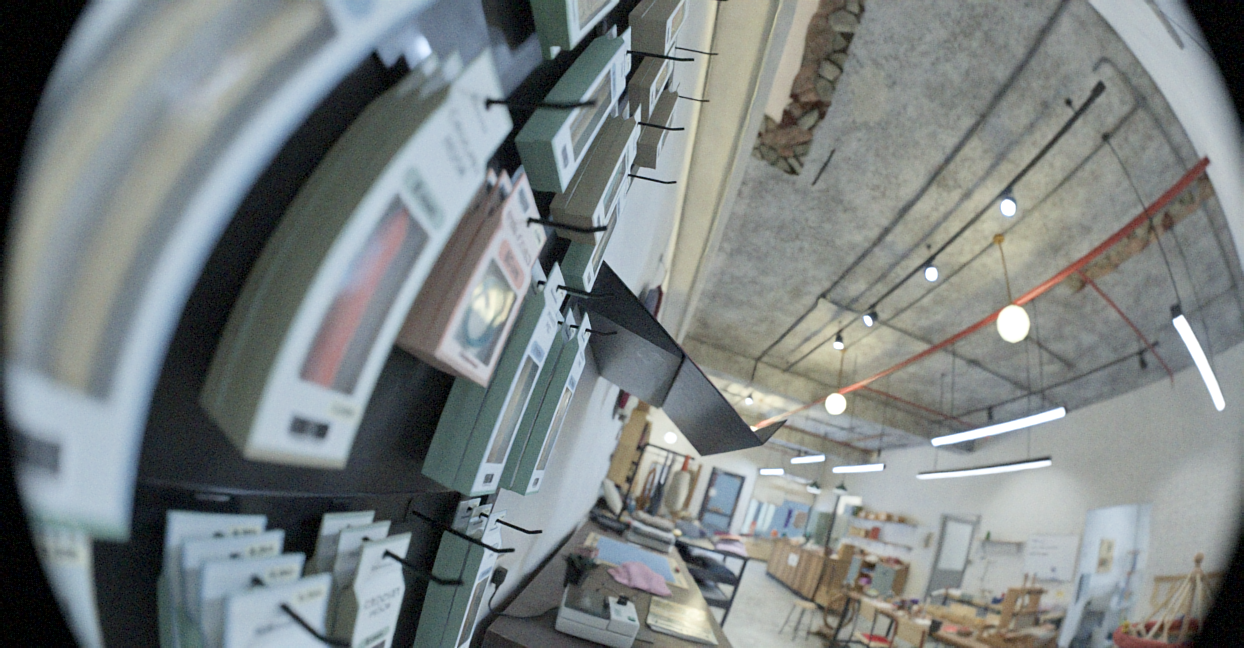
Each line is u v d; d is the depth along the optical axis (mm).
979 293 2192
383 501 244
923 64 1127
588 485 2225
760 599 4759
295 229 107
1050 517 2478
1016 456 3535
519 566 960
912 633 1707
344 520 182
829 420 6581
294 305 94
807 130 1780
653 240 1581
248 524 104
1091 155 825
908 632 1748
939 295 2459
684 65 972
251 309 94
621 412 2190
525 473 382
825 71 1395
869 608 2369
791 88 1589
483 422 294
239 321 93
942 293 2421
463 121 151
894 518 5792
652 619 923
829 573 5003
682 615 1019
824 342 3690
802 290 3244
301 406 101
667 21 360
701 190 2186
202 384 89
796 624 3400
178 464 74
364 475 221
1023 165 1199
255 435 80
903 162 1669
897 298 2751
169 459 69
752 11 1089
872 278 2683
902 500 6023
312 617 95
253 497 117
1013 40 738
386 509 249
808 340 4058
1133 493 1299
